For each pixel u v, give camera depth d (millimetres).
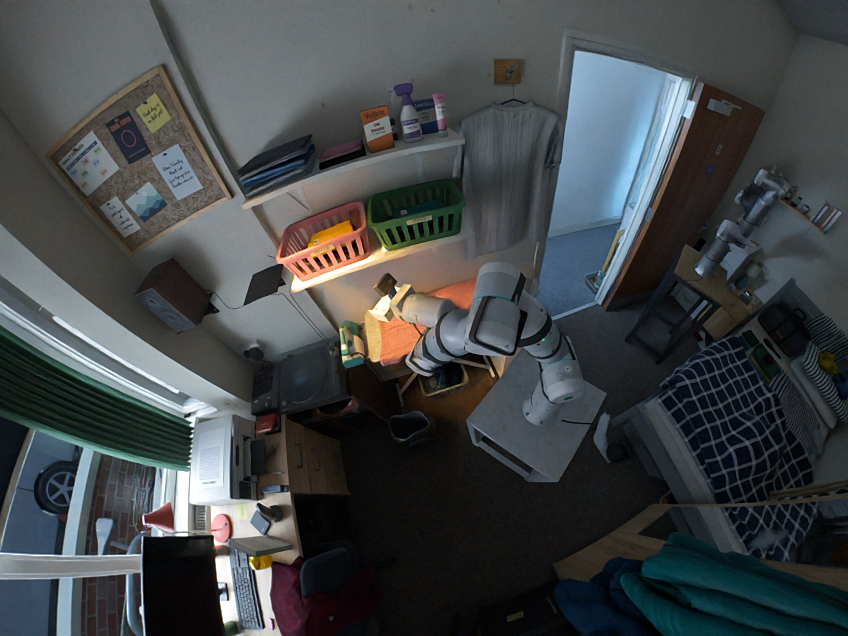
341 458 1549
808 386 1061
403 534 1310
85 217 336
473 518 1382
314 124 624
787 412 1043
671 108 987
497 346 465
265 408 1094
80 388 373
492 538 1294
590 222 3118
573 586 663
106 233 423
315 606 455
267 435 1039
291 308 1112
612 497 1383
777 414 995
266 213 767
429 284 1399
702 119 914
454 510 1418
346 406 1362
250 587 557
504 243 1273
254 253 828
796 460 807
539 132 861
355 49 498
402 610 982
